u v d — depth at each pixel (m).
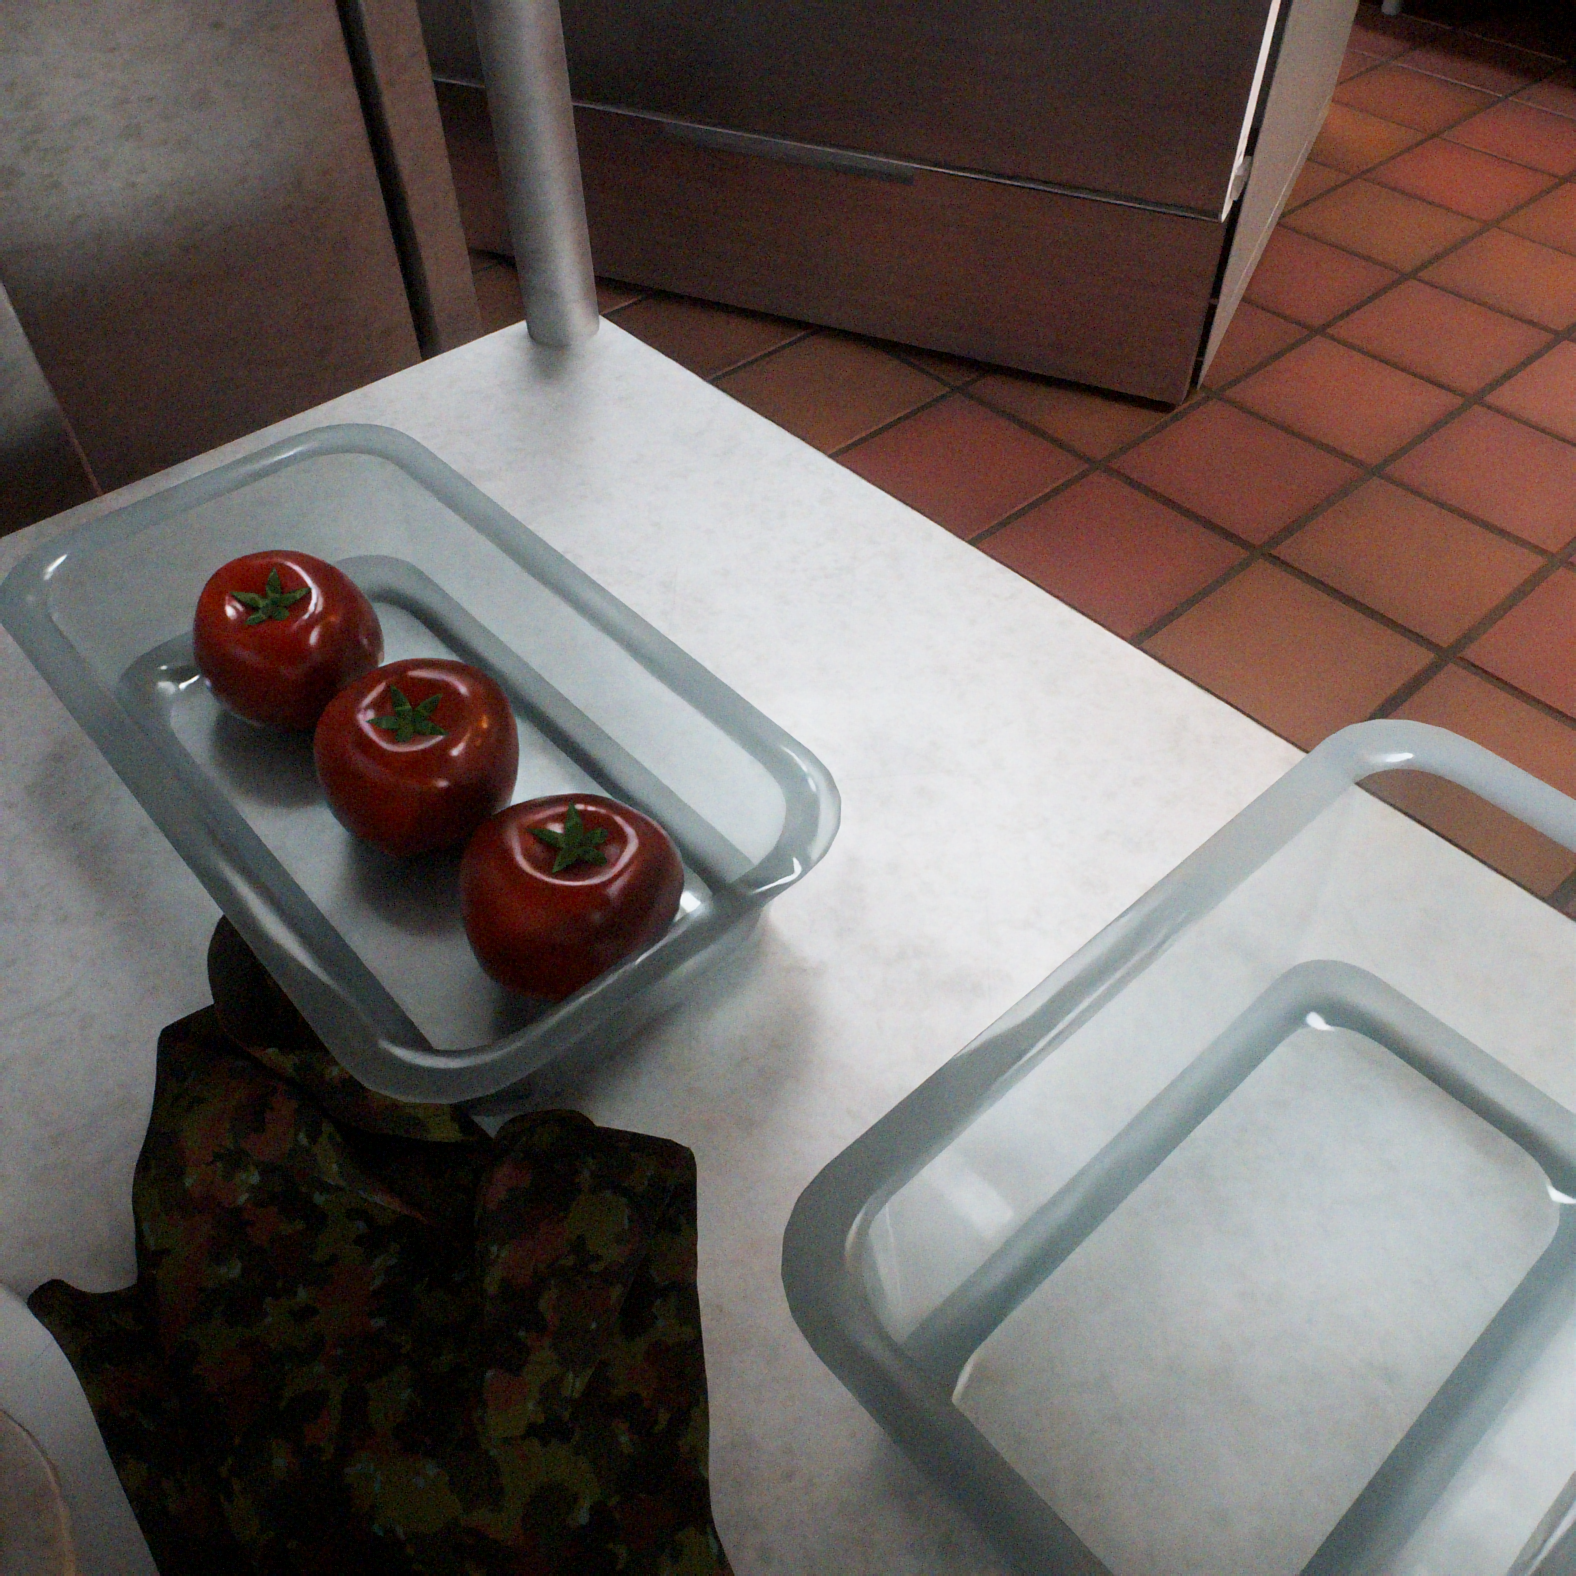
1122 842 0.496
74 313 0.729
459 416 0.689
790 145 1.122
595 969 0.420
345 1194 0.399
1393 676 0.917
